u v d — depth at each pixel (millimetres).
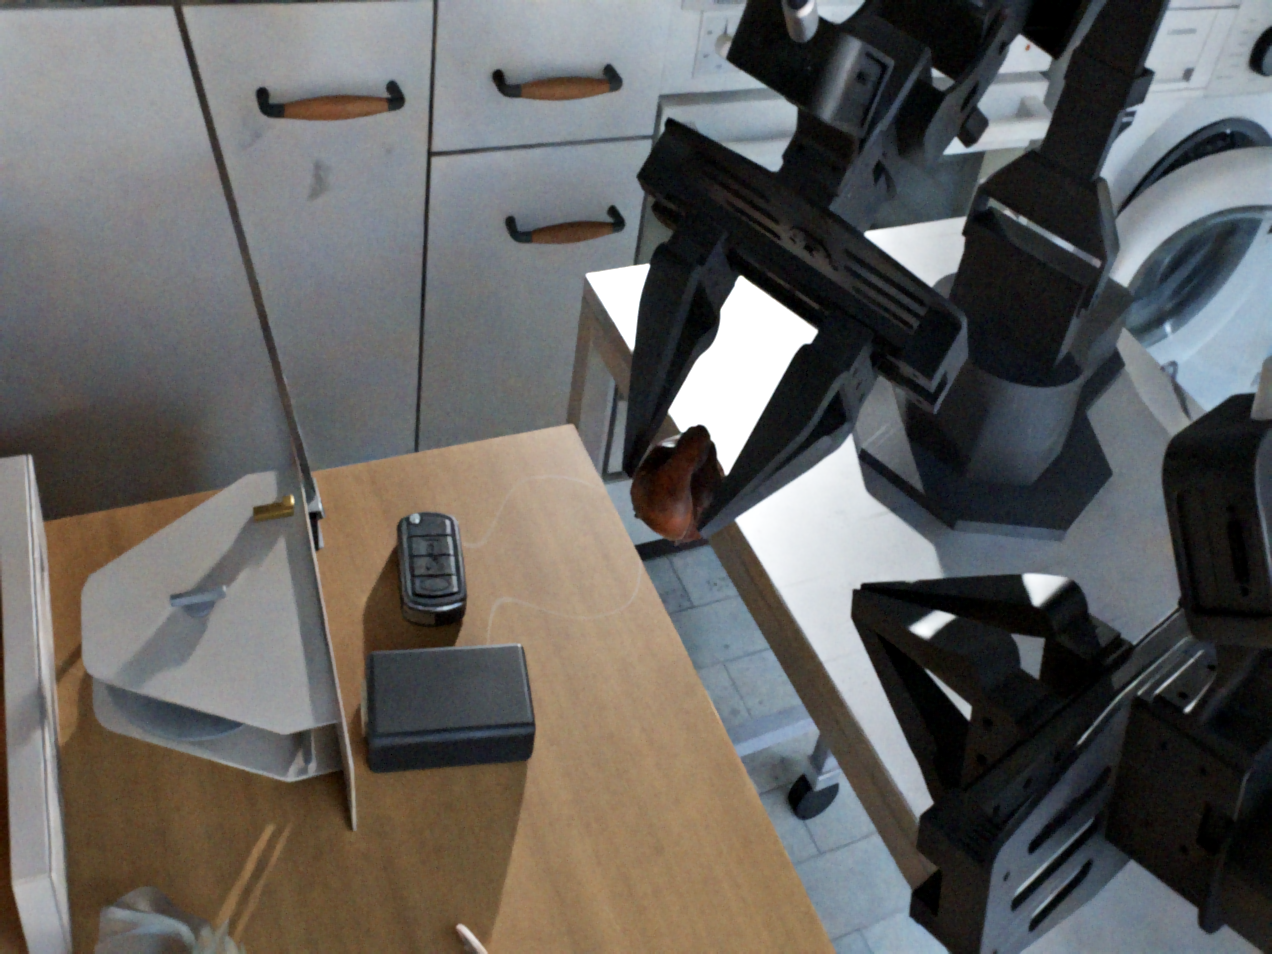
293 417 755
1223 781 326
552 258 1436
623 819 699
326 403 1410
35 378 1235
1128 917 679
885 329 478
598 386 1035
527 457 884
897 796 709
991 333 887
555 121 1335
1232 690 325
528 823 686
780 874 693
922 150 490
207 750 675
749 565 823
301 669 675
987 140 1577
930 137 488
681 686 770
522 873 664
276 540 733
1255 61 1711
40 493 1311
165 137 1157
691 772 729
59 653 703
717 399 917
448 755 690
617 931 652
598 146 1377
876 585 439
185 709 685
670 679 773
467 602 784
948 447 893
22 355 1216
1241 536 299
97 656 661
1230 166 1638
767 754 1745
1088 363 980
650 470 496
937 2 507
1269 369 292
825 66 407
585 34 1292
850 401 496
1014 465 889
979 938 329
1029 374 861
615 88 1303
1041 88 1643
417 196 1311
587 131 1360
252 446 1398
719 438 888
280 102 1187
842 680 755
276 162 1220
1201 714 326
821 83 409
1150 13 772
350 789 648
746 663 1851
